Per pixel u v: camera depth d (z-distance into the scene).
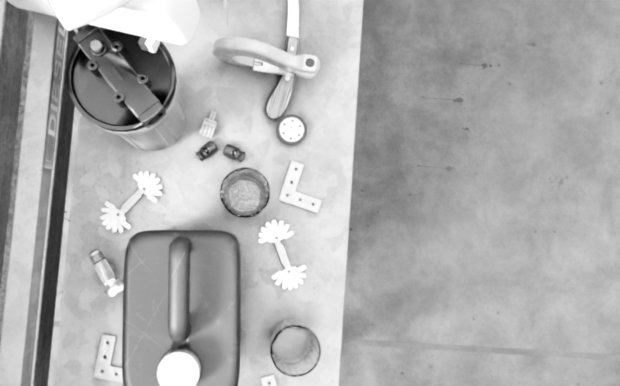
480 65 1.855
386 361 1.775
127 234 1.007
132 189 1.013
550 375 1.806
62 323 0.991
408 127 1.826
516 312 1.811
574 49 1.879
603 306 1.831
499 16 1.869
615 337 1.827
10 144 0.906
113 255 1.004
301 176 1.034
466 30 1.859
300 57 0.980
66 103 1.167
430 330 1.790
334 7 1.057
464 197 1.824
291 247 1.025
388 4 1.847
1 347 0.728
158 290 0.776
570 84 1.870
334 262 1.028
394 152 1.818
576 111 1.866
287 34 1.039
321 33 1.053
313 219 1.030
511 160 1.842
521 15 1.874
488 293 1.809
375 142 1.816
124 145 1.017
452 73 1.847
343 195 1.037
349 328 1.774
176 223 1.014
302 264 1.024
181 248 0.741
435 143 1.829
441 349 1.788
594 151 1.861
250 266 1.018
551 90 1.865
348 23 1.057
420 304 1.793
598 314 1.828
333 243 1.030
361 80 1.826
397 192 1.811
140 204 1.012
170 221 1.014
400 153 1.819
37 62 0.754
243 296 1.014
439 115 1.835
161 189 1.016
